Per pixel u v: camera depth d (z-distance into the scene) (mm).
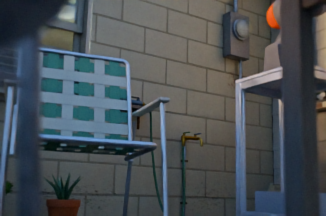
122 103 2035
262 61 3781
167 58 3220
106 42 2953
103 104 1998
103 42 2940
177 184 3108
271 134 3714
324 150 2671
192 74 3329
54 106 1910
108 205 2793
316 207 637
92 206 2732
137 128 2984
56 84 1958
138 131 2993
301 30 676
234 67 3584
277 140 3668
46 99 1908
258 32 3806
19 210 387
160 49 3194
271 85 2313
